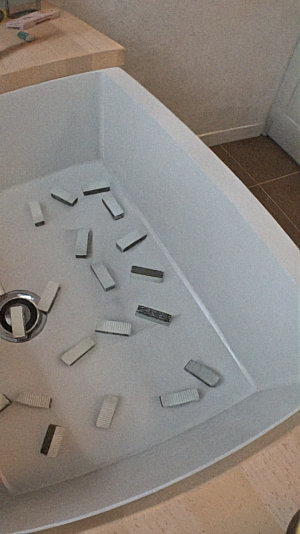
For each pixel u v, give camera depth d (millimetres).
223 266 402
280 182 1554
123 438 397
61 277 508
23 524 182
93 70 449
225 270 401
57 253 528
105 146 598
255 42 1084
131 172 539
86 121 539
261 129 1682
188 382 444
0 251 521
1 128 462
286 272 297
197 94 1267
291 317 315
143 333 476
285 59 1236
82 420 404
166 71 1085
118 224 566
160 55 1002
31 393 415
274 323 348
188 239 458
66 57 406
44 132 516
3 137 479
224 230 366
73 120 523
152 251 545
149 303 500
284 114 1496
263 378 419
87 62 429
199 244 435
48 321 471
